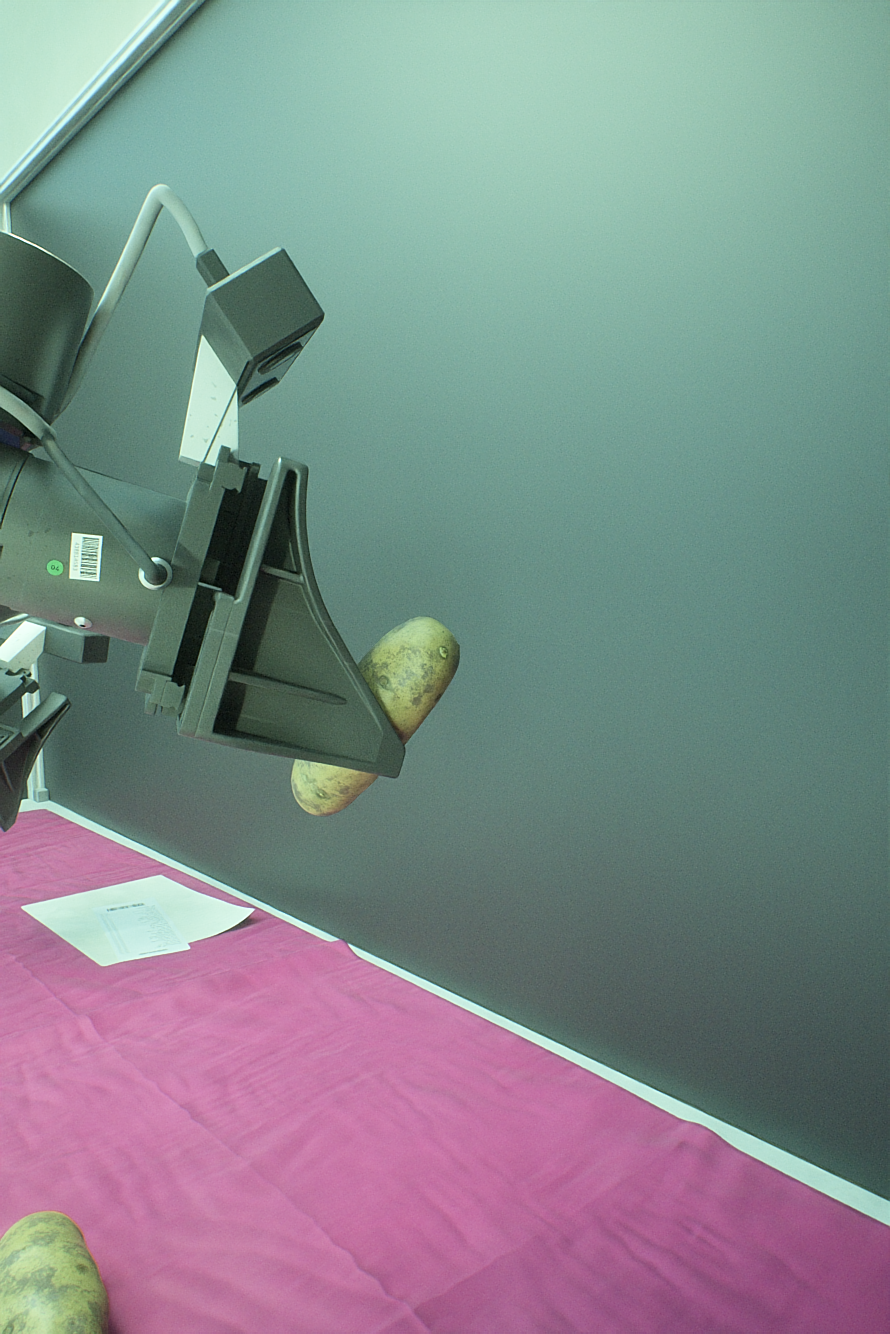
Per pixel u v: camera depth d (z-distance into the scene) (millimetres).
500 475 665
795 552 502
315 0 788
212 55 921
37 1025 704
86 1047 669
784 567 508
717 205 522
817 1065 515
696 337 538
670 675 569
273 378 393
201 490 335
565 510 622
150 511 347
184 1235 473
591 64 579
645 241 559
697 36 523
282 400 872
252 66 868
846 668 486
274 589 346
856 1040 497
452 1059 641
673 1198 493
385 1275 442
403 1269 446
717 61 515
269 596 345
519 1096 593
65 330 343
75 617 348
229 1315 420
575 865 639
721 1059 561
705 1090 572
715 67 516
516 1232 468
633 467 578
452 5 666
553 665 640
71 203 1216
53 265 333
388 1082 613
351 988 757
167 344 1040
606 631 603
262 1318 418
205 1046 667
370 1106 586
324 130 792
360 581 801
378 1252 458
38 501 331
